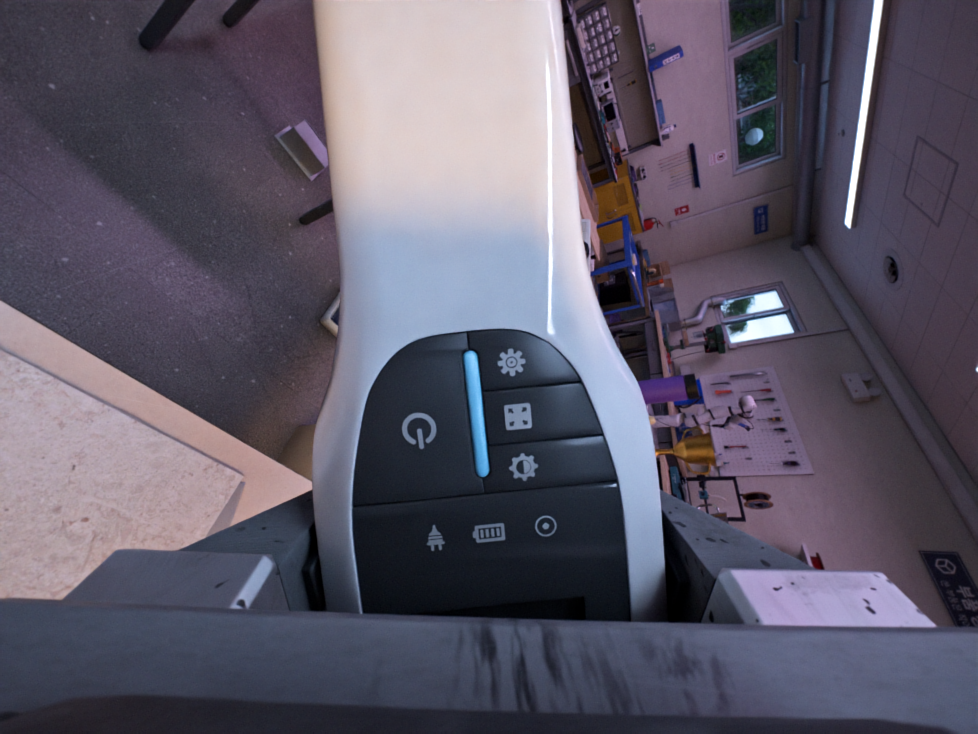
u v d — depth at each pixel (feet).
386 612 0.209
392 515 0.206
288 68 4.564
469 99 0.185
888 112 9.116
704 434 2.905
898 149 9.045
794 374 12.350
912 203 8.940
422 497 0.205
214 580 0.176
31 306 2.386
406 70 0.184
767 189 15.113
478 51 0.184
